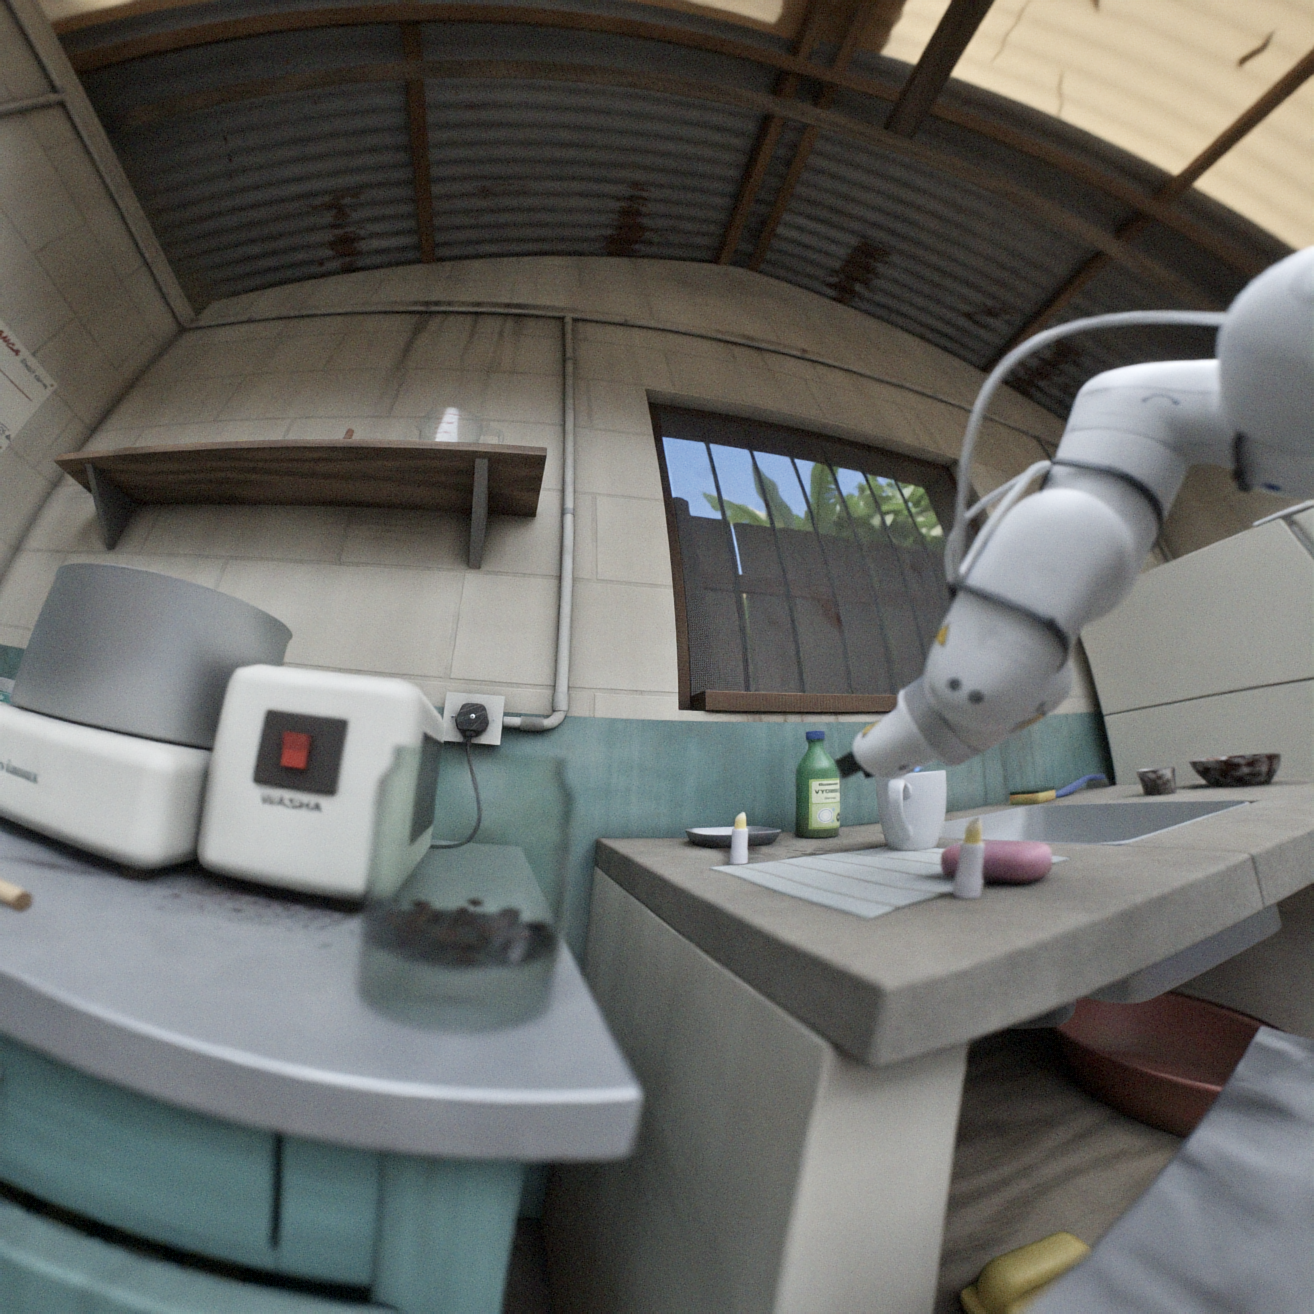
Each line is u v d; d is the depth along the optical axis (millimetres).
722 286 1459
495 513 895
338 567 844
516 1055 114
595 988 471
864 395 1177
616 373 1120
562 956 220
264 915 232
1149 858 155
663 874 385
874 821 648
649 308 1311
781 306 1424
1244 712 359
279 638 454
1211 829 166
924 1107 97
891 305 1437
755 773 694
